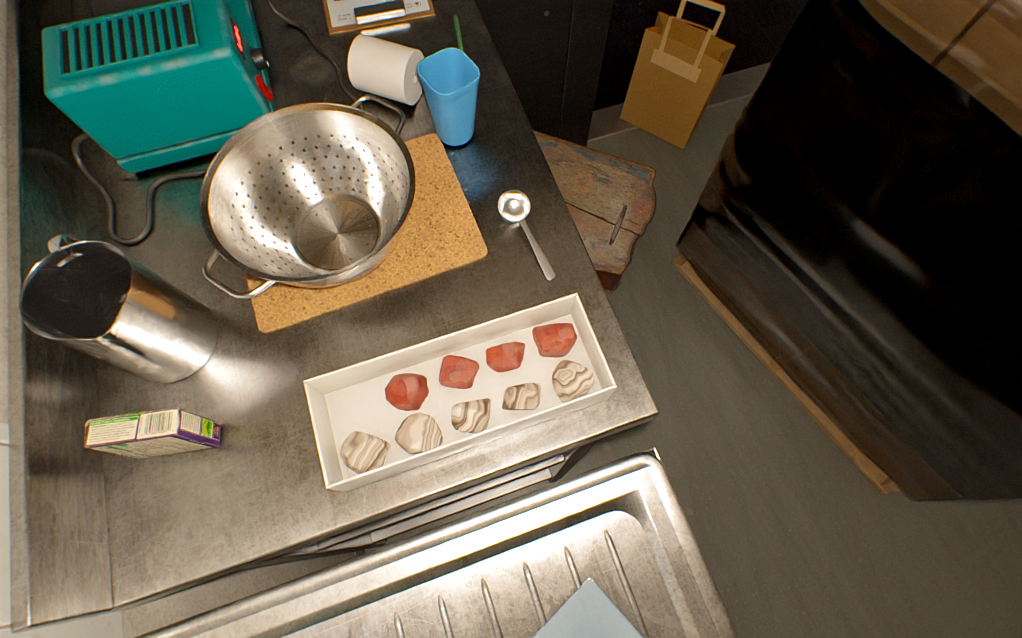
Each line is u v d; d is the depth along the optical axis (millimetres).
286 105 697
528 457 536
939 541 1353
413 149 669
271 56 728
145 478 523
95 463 516
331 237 599
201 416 510
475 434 489
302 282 479
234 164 543
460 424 526
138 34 551
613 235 1452
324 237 599
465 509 1250
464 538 508
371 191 609
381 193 602
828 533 1358
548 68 1385
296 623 480
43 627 424
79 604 446
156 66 542
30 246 525
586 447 787
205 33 558
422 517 1220
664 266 1635
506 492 1242
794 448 1436
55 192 589
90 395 540
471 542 506
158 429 468
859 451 1414
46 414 477
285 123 557
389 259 612
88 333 518
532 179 659
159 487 520
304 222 605
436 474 528
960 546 1349
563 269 614
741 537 1352
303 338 579
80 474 493
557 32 1290
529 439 542
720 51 1542
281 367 567
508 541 507
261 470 527
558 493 522
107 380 559
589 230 1463
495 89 712
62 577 438
